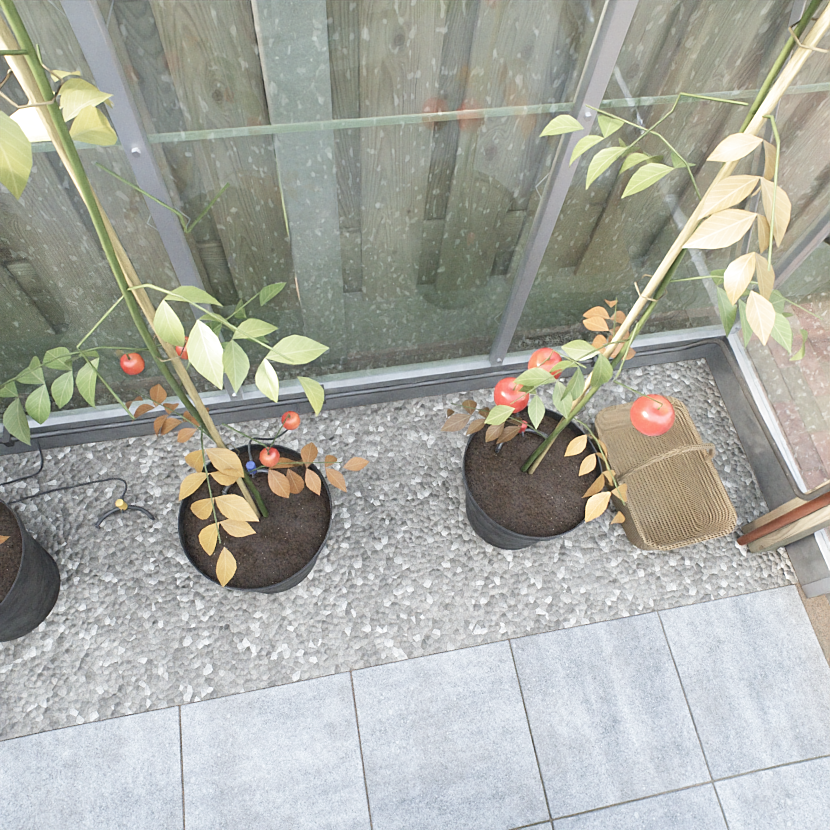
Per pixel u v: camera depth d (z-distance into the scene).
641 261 1.688
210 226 1.302
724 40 1.096
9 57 0.410
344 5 0.956
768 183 0.567
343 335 1.640
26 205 1.132
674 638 1.518
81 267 1.293
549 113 1.208
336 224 1.280
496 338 1.565
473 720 1.416
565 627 1.512
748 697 1.475
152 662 1.420
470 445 1.416
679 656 1.502
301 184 1.172
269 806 1.322
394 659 1.456
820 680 1.502
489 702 1.433
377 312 1.632
